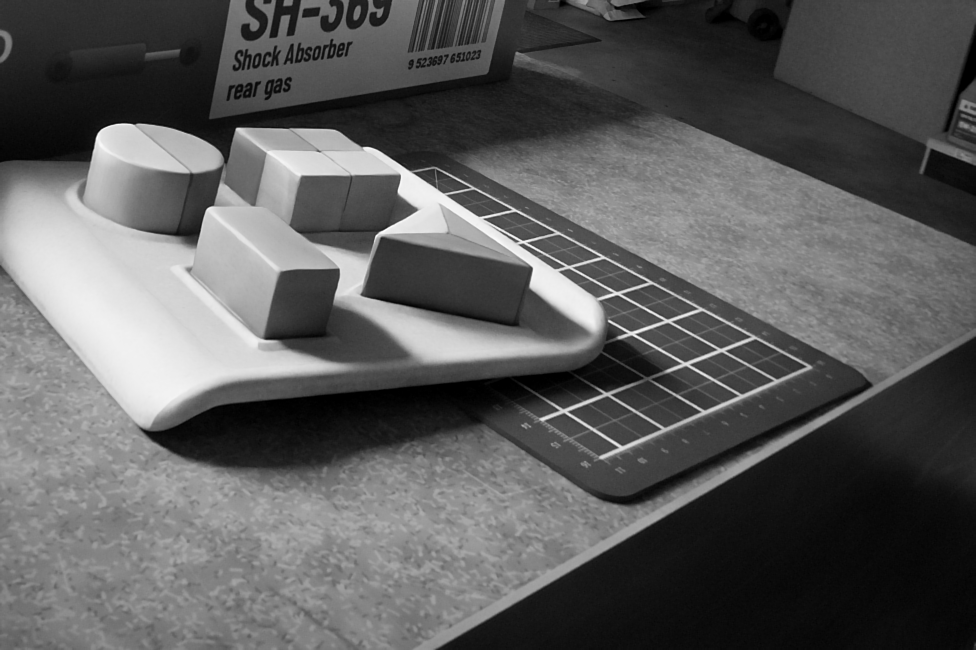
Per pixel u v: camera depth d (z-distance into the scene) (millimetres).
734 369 588
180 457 460
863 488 576
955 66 6575
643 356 583
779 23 8017
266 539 429
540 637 408
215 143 716
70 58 651
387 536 442
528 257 596
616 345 588
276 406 499
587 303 568
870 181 6028
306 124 766
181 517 431
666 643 478
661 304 633
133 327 491
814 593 573
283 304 498
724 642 517
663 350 592
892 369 623
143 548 414
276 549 426
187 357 475
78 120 665
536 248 664
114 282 515
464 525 455
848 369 608
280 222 534
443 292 554
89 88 664
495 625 386
